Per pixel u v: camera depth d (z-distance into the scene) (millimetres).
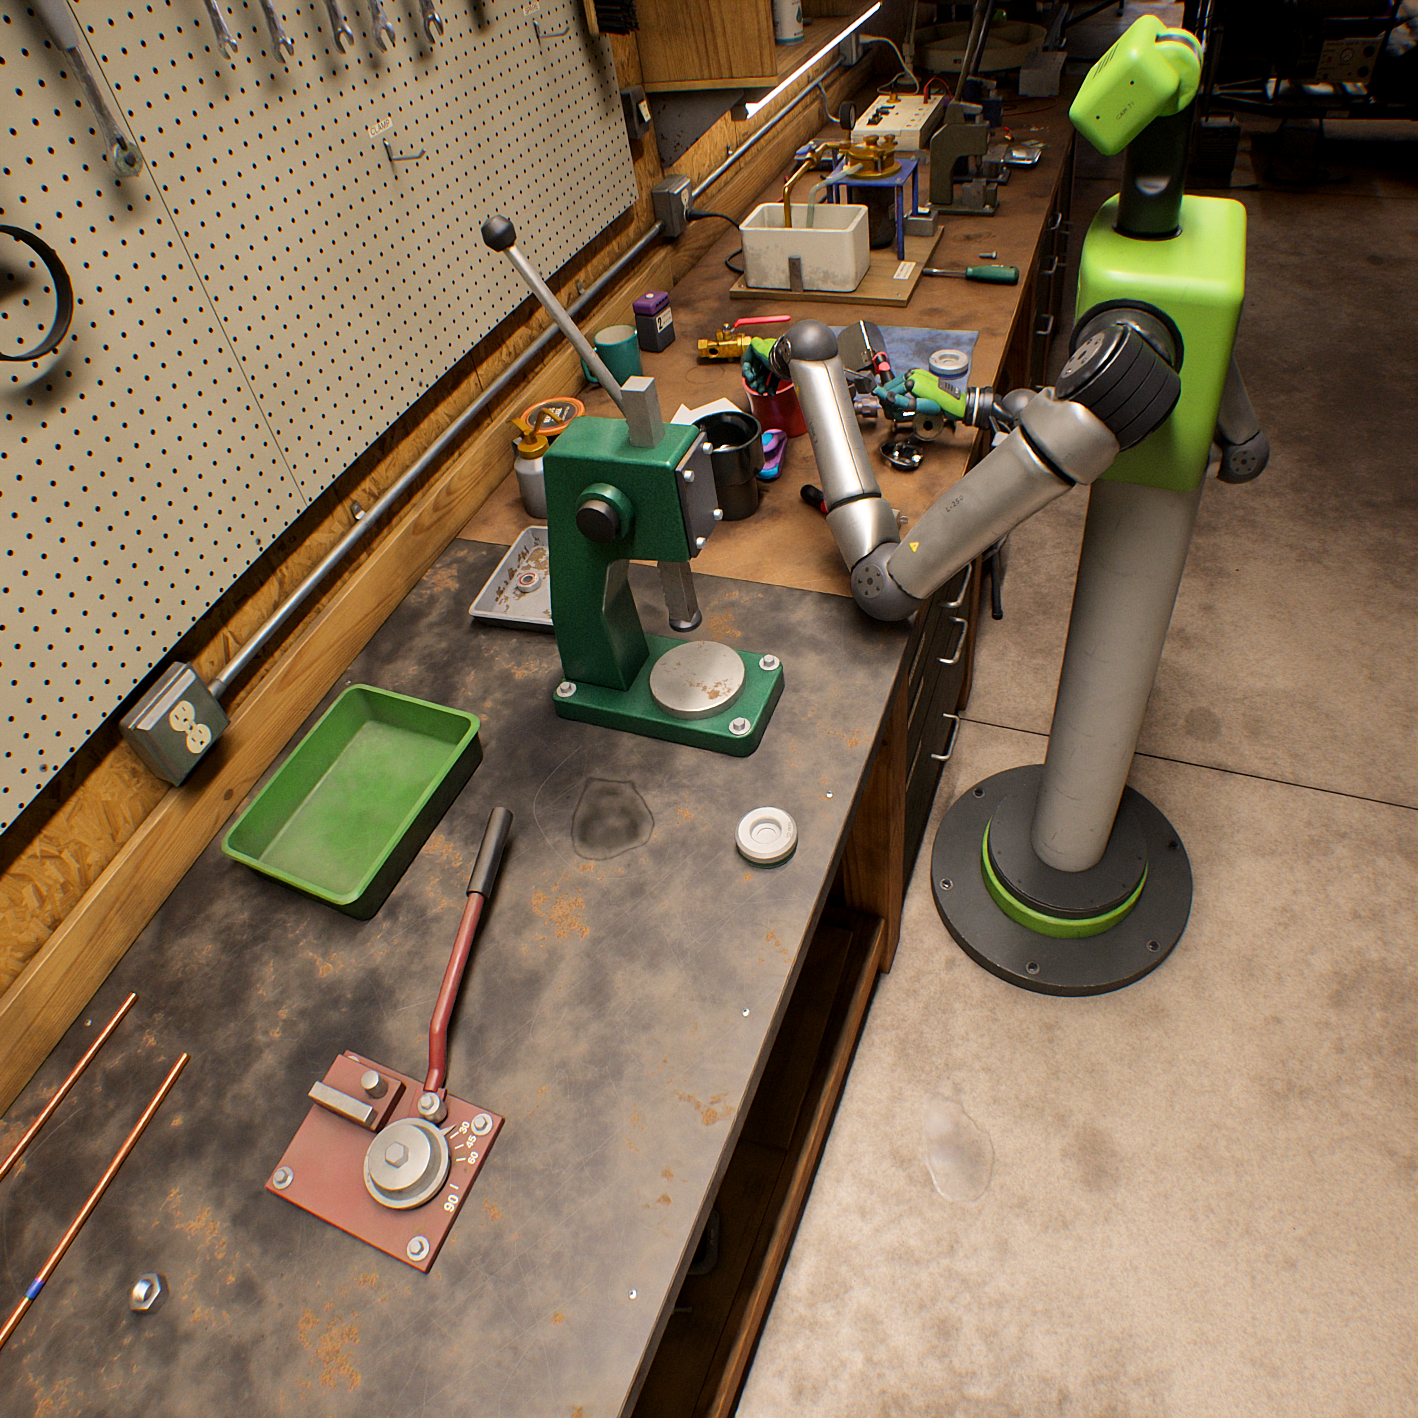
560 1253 779
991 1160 1602
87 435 892
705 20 1666
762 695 1140
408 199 1244
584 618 1103
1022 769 2109
